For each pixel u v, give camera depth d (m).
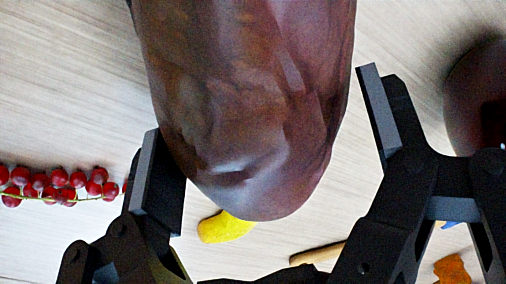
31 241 0.212
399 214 0.087
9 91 0.141
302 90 0.103
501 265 0.071
